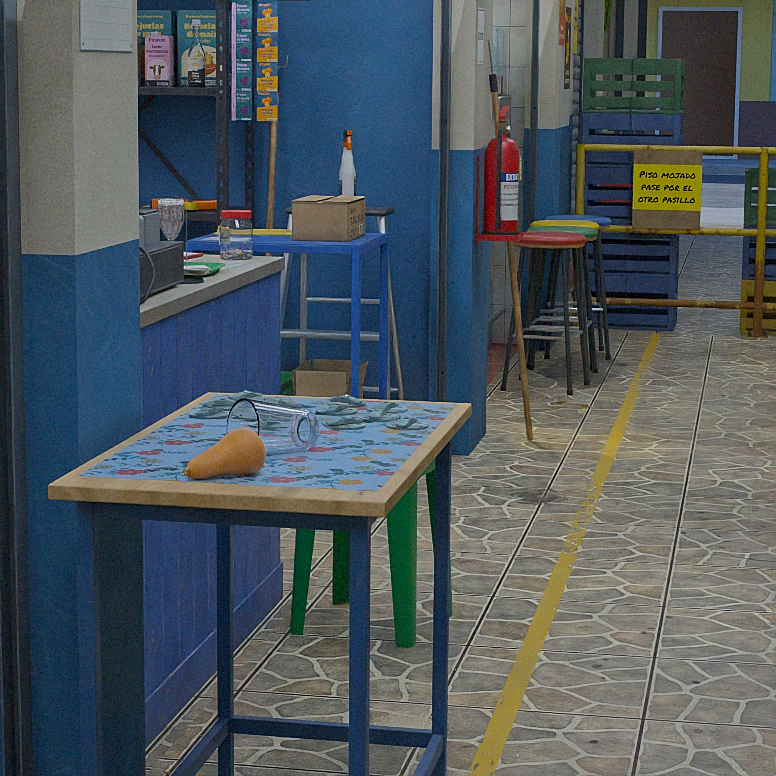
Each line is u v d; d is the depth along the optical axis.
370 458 2.862
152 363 3.869
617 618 4.878
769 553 5.554
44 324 2.851
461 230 6.806
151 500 2.638
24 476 2.886
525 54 9.539
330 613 4.899
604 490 6.374
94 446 2.942
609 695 4.272
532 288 8.495
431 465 4.718
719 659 4.542
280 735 3.461
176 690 4.103
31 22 2.782
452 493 6.307
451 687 4.319
